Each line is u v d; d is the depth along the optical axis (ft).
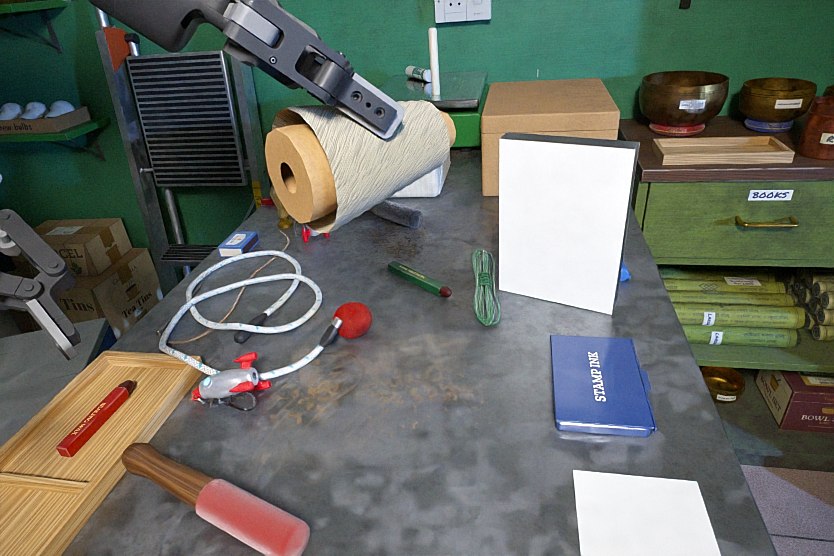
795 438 4.211
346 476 1.310
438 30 4.006
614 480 1.234
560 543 1.118
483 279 1.982
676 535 1.108
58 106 4.626
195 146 4.452
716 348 3.897
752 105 3.449
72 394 1.605
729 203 3.166
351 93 0.964
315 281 2.156
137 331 1.942
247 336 1.828
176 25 0.883
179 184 4.630
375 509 1.223
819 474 4.209
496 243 2.319
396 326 1.841
